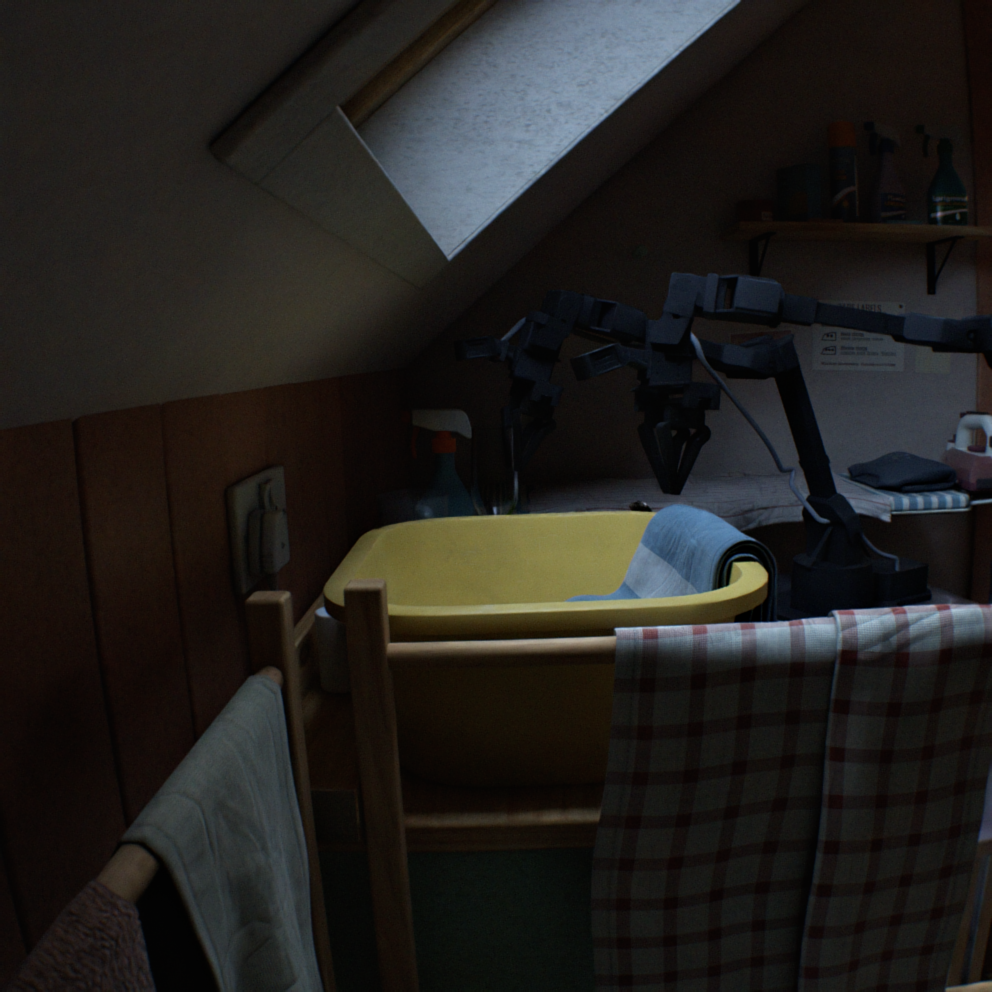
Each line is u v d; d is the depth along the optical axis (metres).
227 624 0.682
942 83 1.815
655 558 0.826
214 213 0.376
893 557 1.347
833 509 1.282
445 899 0.598
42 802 0.386
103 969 0.237
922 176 1.846
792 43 1.806
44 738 0.395
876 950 0.533
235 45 0.267
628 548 0.876
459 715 0.600
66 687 0.421
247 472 0.756
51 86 0.209
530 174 0.996
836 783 0.512
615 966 0.543
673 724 0.520
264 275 0.518
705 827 0.531
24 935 0.359
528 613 0.560
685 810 0.528
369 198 0.521
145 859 0.292
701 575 0.720
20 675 0.378
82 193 0.269
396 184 0.997
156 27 0.224
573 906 0.599
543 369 1.106
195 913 0.313
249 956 0.366
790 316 0.899
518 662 0.520
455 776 0.617
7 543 0.375
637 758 0.523
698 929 0.543
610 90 0.983
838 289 1.883
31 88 0.203
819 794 0.526
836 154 1.730
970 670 0.515
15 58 0.188
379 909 0.540
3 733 0.359
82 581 0.447
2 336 0.303
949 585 1.978
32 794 0.378
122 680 0.488
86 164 0.256
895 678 0.508
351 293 0.774
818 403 1.918
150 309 0.410
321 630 0.805
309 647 0.823
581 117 0.987
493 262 1.496
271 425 0.834
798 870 0.535
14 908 0.349
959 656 0.512
